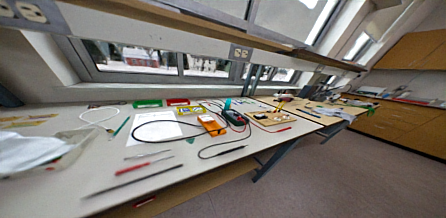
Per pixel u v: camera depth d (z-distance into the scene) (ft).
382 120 5.542
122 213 1.748
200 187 2.235
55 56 1.381
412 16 4.365
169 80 2.317
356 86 7.223
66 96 1.504
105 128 1.000
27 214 0.443
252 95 2.978
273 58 1.701
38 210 0.457
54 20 0.708
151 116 1.340
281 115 1.711
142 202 1.832
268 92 3.456
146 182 0.603
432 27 4.978
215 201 2.502
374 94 5.976
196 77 2.653
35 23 0.687
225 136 1.087
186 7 1.729
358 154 4.614
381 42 4.933
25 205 0.468
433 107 4.387
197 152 0.849
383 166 4.071
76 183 0.566
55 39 1.402
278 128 1.352
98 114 1.273
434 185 3.472
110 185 0.572
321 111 2.151
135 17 0.982
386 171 3.849
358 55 5.474
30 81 1.288
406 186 3.343
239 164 2.875
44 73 1.295
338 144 5.197
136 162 0.716
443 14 4.749
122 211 1.771
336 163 3.997
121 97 1.796
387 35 4.779
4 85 1.227
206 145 0.935
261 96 3.113
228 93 2.754
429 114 4.522
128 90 1.719
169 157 0.768
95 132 0.904
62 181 0.569
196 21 1.005
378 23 4.106
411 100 5.107
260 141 1.061
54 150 0.697
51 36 1.377
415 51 4.944
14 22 0.657
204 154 0.836
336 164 3.949
